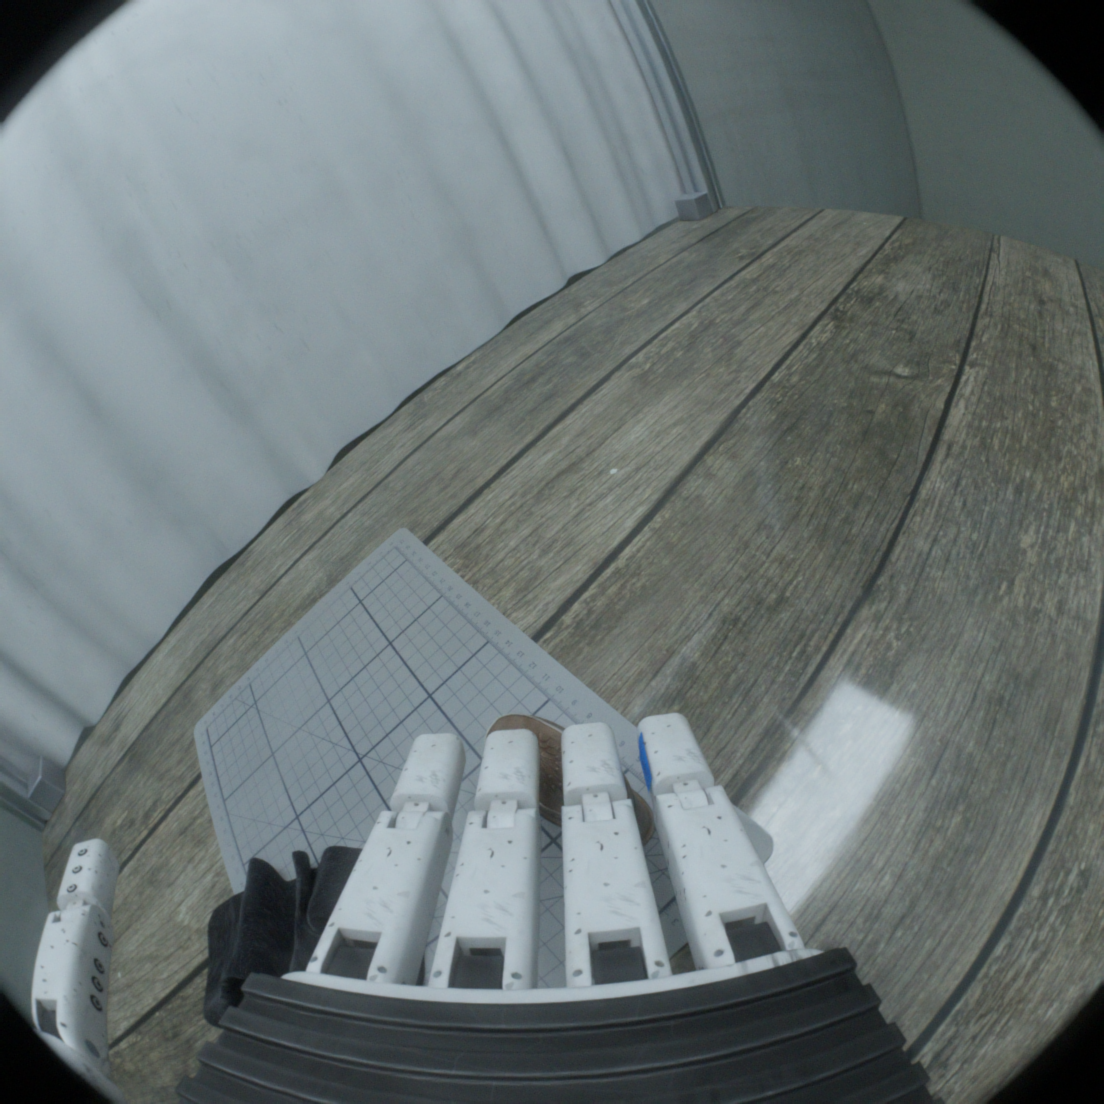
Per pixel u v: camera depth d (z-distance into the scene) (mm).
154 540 397
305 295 402
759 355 344
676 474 293
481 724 230
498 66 401
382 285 451
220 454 412
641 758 124
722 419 311
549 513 311
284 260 375
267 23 229
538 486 333
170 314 326
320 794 233
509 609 274
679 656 219
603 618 248
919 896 116
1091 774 103
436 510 358
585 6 409
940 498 212
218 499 420
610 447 332
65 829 289
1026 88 687
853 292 363
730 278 450
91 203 229
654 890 156
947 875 116
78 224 232
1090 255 1126
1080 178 846
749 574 232
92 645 370
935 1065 67
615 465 318
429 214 438
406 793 108
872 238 430
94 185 220
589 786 108
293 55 268
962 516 200
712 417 315
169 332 336
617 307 483
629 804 101
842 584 208
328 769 242
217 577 598
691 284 467
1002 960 82
